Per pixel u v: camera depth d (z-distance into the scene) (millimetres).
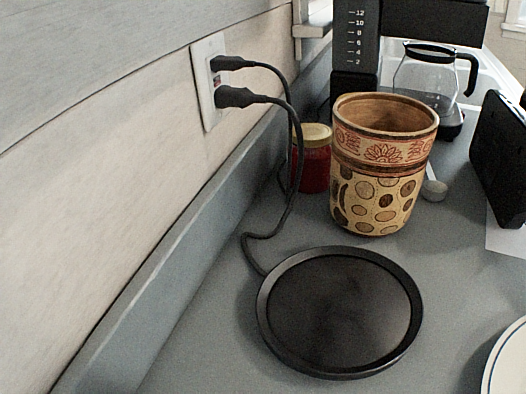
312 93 788
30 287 198
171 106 324
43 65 177
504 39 2005
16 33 152
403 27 527
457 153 620
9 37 149
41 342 208
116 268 288
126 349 277
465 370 294
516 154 412
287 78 660
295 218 501
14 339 184
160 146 322
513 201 413
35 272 201
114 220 277
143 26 253
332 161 423
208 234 407
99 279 267
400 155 352
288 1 570
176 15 290
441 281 391
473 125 713
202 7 326
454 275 396
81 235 242
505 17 1889
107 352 251
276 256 445
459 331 332
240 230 487
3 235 174
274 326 346
